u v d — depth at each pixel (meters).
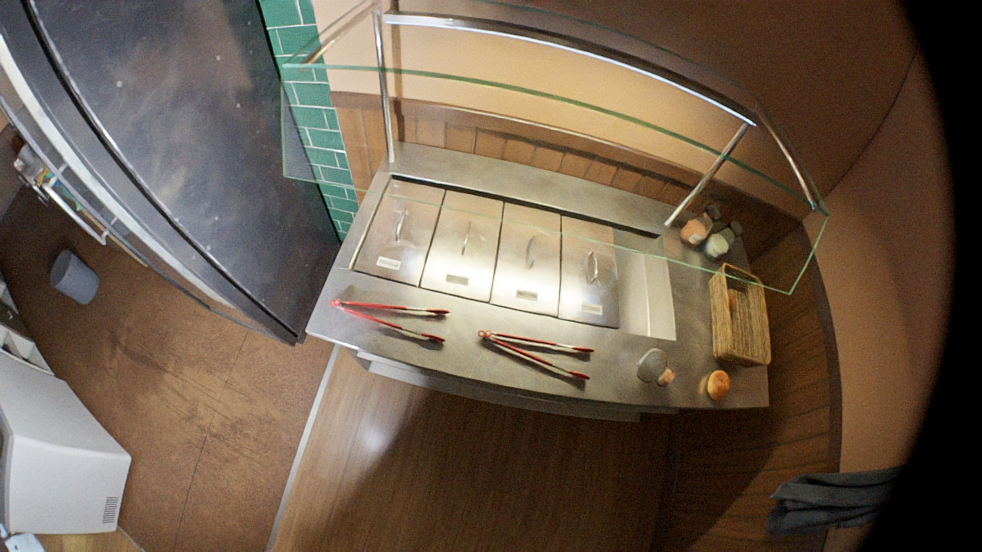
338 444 1.261
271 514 1.042
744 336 0.609
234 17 0.621
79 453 0.704
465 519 1.062
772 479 0.423
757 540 0.309
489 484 1.150
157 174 0.555
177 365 1.420
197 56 0.562
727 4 0.361
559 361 0.644
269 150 0.956
